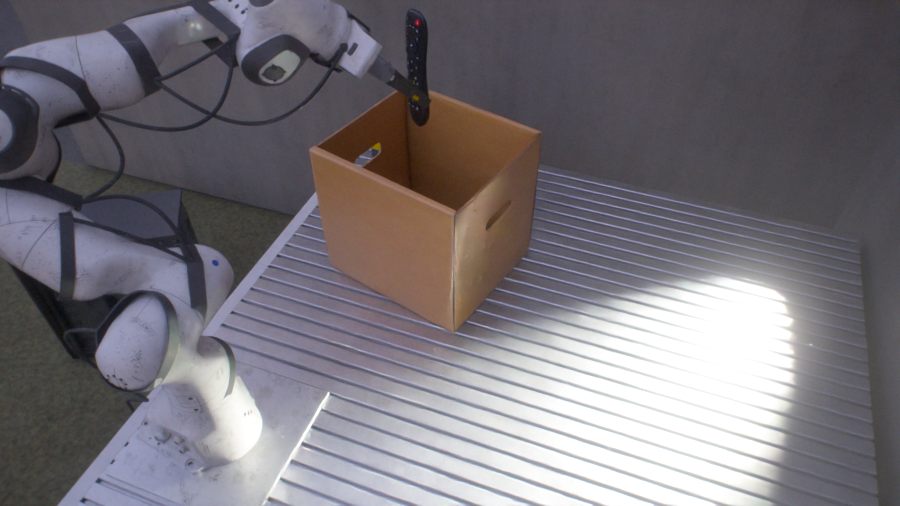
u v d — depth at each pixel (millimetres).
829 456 1229
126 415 2099
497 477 1197
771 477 1199
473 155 1504
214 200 2838
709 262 1594
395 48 2064
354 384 1344
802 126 1805
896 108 1693
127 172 2944
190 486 1174
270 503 1161
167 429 1180
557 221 1683
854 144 1790
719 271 1562
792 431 1265
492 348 1400
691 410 1296
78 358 2253
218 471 1194
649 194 1760
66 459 1992
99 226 950
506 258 1500
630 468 1210
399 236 1320
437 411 1300
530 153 1364
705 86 1819
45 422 2080
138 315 943
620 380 1345
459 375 1352
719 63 1765
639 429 1267
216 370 1076
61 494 1915
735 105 1827
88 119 964
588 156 2094
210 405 1108
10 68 923
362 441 1246
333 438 1251
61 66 933
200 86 2447
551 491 1191
